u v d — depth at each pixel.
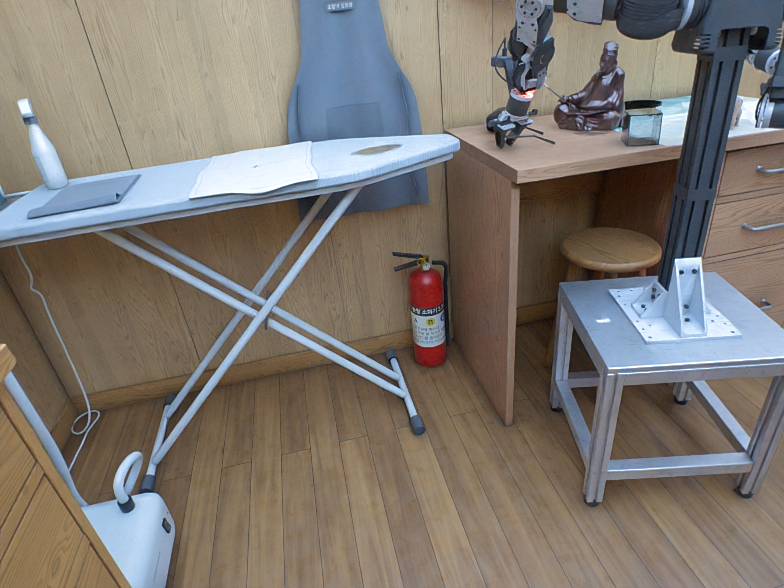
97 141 1.443
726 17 0.858
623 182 1.703
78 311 1.670
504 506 1.333
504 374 1.503
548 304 2.076
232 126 1.504
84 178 1.402
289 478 1.490
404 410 1.702
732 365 1.060
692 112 1.015
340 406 1.752
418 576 1.187
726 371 1.071
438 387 1.790
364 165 1.202
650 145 1.225
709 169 1.022
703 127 0.981
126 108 1.420
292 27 1.414
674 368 1.068
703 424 1.510
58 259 1.576
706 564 1.137
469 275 1.665
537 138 1.398
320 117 1.503
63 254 1.573
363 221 1.738
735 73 0.931
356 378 1.882
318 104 1.487
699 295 1.130
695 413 1.553
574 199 1.875
